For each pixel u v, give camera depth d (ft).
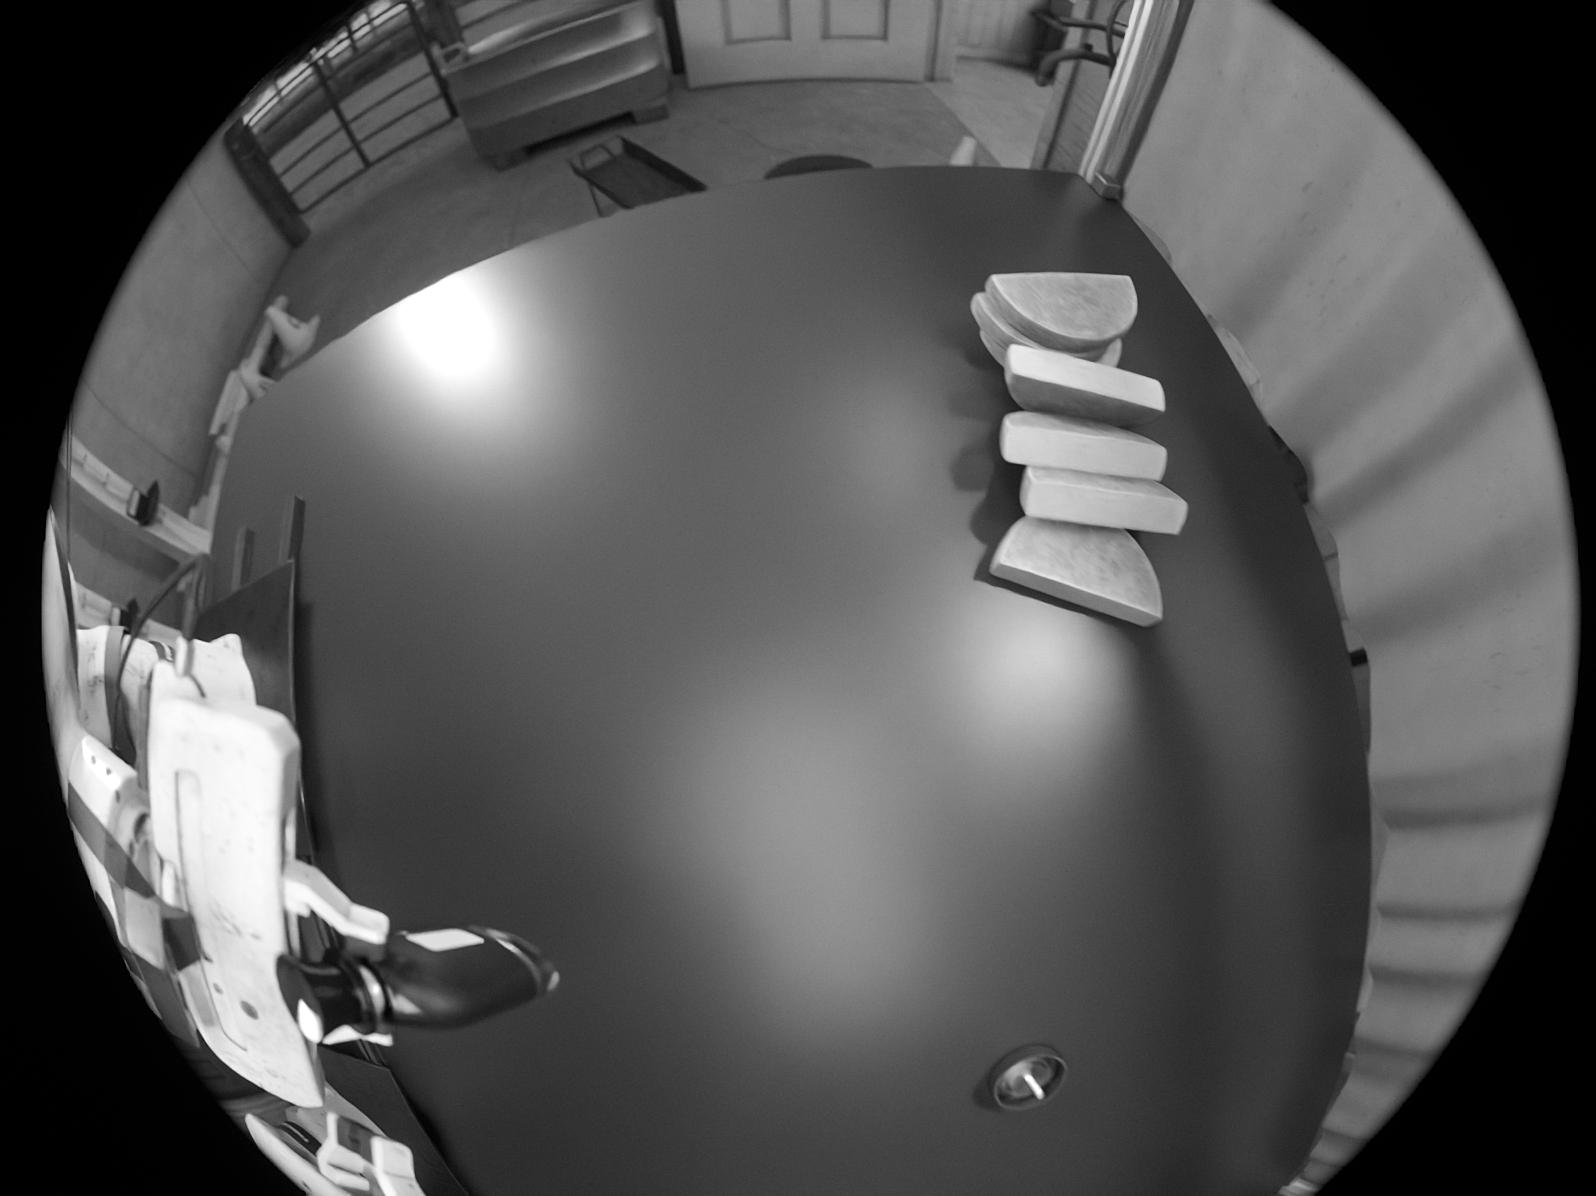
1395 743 1.138
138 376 2.499
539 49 3.682
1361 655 2.872
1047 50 5.850
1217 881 1.214
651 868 1.268
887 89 5.778
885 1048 1.149
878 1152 1.055
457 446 1.543
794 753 1.331
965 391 1.550
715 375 1.569
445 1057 1.097
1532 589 0.464
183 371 3.648
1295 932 1.144
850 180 1.802
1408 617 1.097
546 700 1.362
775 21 4.665
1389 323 0.818
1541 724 0.364
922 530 1.451
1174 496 1.276
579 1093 1.098
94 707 0.477
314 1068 0.369
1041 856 1.261
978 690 1.358
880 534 1.450
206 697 0.437
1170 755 1.306
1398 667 1.176
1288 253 1.146
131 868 0.216
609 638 1.397
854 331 1.602
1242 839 1.238
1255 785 1.273
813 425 1.524
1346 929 1.115
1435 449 0.830
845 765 1.323
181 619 3.690
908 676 1.369
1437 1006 0.485
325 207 6.086
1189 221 1.535
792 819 1.295
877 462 1.496
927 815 1.293
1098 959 1.185
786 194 1.780
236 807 0.386
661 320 1.627
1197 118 1.129
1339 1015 1.010
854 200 1.767
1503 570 0.605
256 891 0.382
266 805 0.415
